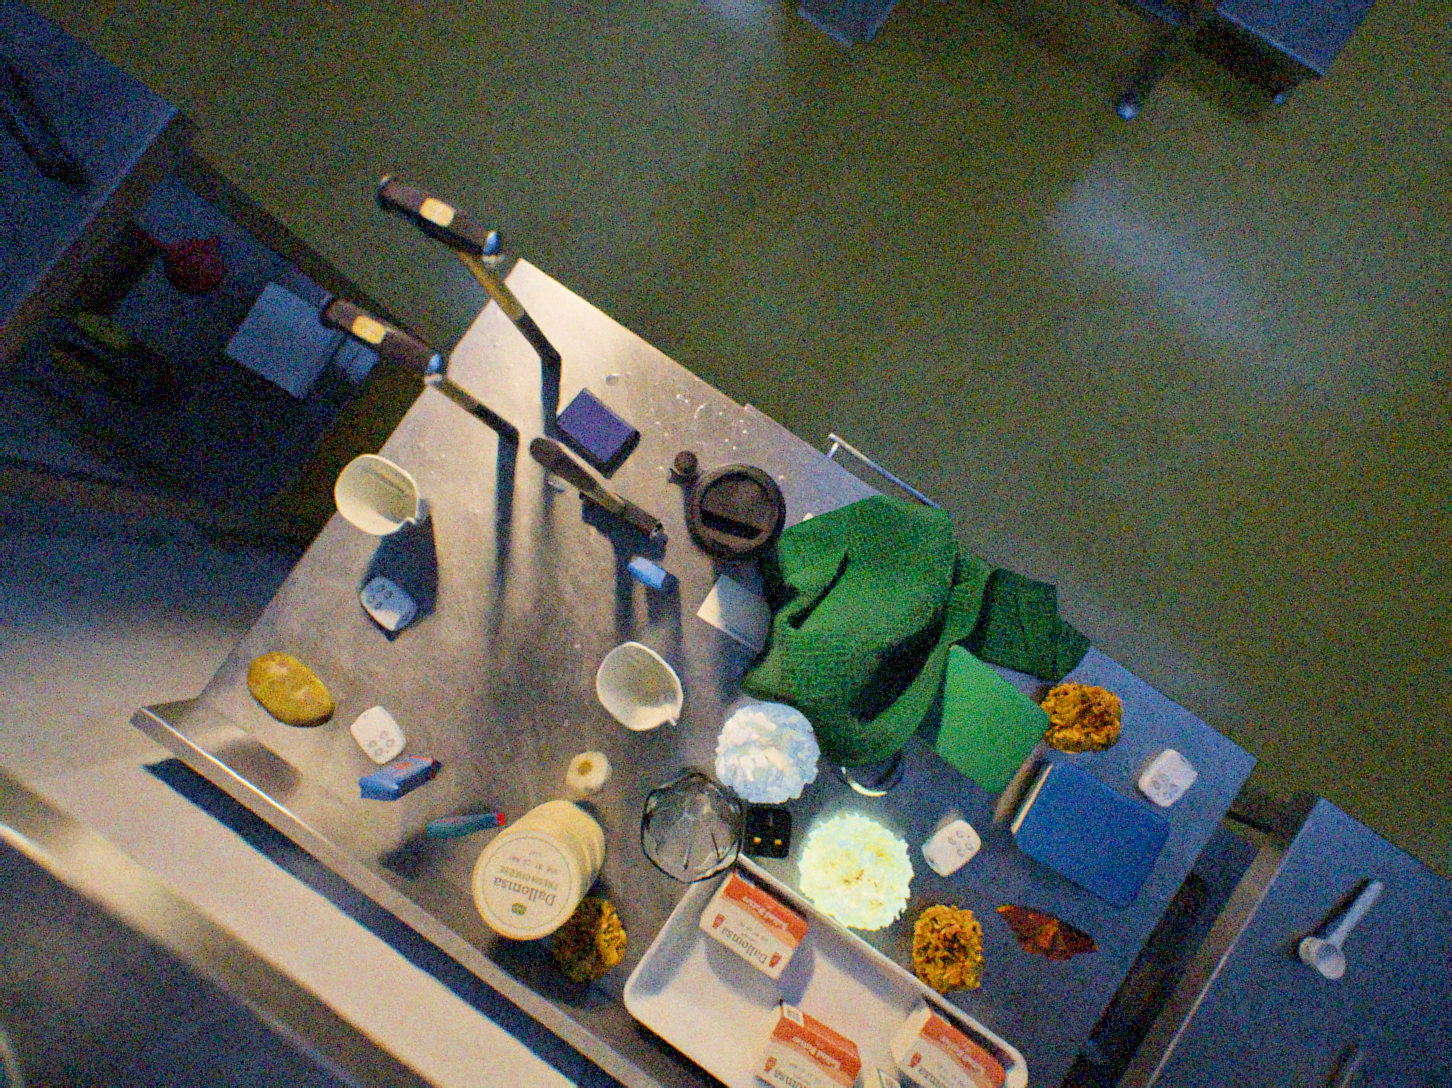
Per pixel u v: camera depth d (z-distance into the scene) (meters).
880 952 0.835
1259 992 0.812
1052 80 1.821
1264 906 0.819
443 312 1.777
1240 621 1.718
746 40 1.830
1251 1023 0.810
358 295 1.345
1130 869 0.789
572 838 0.751
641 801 0.848
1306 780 1.691
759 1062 0.785
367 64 1.826
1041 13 1.834
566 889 0.725
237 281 1.515
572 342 0.890
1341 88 1.817
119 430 1.492
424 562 0.869
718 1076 0.782
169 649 1.056
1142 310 1.776
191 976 0.334
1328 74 1.820
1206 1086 0.805
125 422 1.493
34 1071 0.332
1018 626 0.857
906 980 0.793
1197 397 1.759
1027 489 1.743
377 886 0.764
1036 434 1.753
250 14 1.835
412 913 0.762
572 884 0.726
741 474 0.720
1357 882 0.821
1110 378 1.763
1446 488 1.742
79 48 0.876
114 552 1.221
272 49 1.829
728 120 1.814
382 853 0.807
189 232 1.523
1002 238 1.790
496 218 1.795
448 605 0.866
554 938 0.810
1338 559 1.729
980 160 1.805
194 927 0.352
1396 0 1.833
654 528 0.841
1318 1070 0.807
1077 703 0.822
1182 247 1.788
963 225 1.793
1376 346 1.768
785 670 0.722
